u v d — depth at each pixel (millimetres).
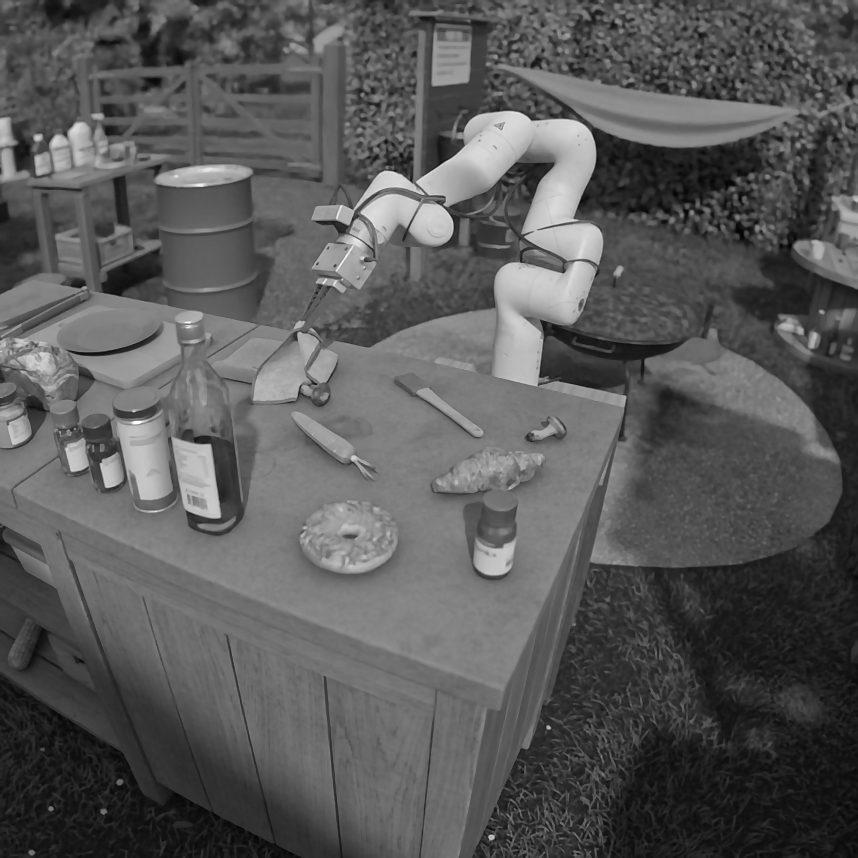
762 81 4464
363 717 855
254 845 1304
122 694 1150
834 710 1590
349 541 799
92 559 949
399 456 1003
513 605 763
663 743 1547
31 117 7519
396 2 5424
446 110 3794
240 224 3251
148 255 4432
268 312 3649
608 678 1723
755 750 1501
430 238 1149
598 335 2451
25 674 1428
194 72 6229
